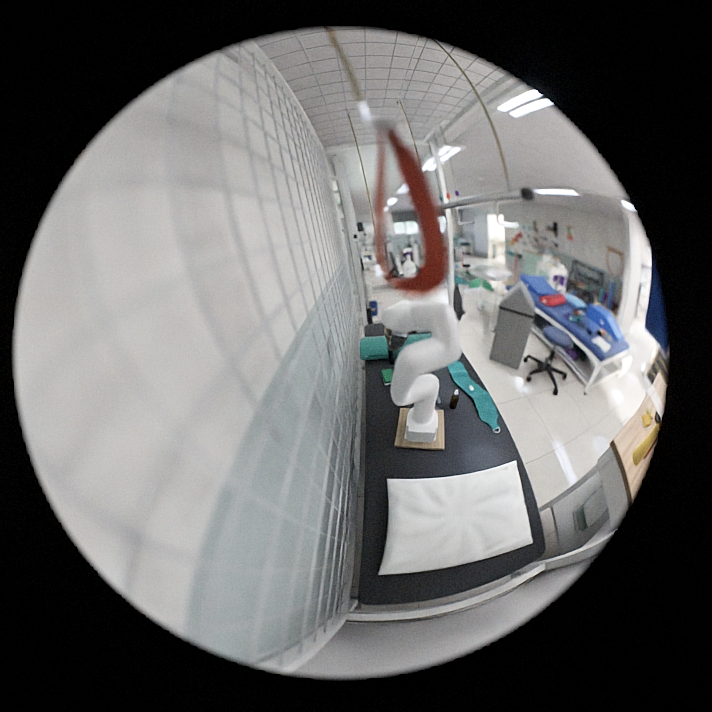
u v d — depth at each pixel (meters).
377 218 0.225
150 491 0.068
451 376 1.002
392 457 0.704
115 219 0.073
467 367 1.025
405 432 0.766
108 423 0.082
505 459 0.534
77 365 0.058
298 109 0.433
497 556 0.248
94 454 0.056
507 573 0.171
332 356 0.998
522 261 4.615
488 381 1.561
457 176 2.459
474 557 0.259
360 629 0.231
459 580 0.236
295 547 0.324
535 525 0.259
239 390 0.292
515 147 0.721
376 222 0.241
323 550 0.470
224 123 0.166
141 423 0.120
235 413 0.273
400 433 0.773
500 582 0.268
